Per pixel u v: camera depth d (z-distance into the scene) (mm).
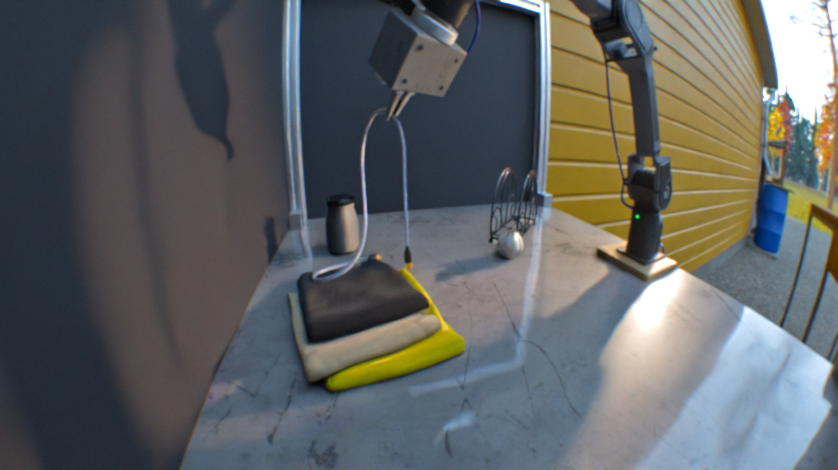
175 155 193
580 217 1134
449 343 281
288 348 289
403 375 264
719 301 296
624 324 304
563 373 250
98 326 87
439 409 225
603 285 400
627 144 1122
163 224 174
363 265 473
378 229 669
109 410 79
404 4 328
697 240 1621
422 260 512
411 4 322
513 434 195
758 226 2209
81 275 79
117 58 100
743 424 113
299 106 663
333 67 668
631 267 426
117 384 93
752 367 160
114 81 102
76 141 74
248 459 160
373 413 220
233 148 335
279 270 465
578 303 362
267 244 482
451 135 797
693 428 143
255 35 393
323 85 673
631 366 237
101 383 79
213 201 274
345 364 240
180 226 201
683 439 140
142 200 145
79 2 51
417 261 508
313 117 687
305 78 656
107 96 97
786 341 152
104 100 95
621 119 1077
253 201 417
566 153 1034
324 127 701
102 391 78
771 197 1913
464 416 217
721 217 1761
